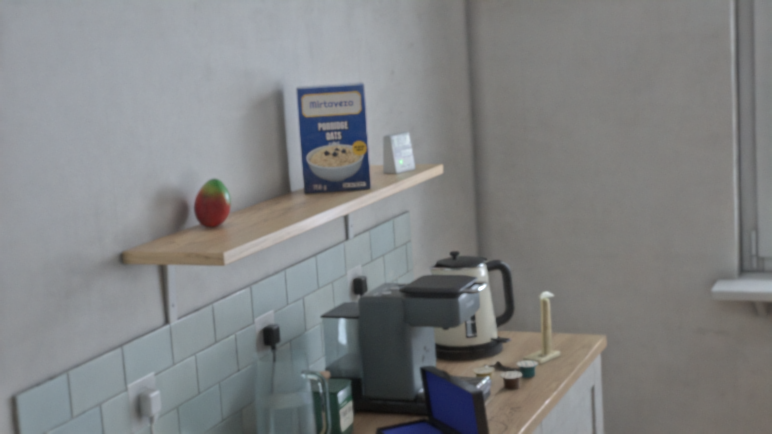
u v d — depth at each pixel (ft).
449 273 10.107
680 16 11.741
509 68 12.408
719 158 11.830
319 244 9.469
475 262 10.145
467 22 12.470
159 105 7.497
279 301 8.831
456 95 12.190
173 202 7.640
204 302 7.971
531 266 12.669
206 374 7.944
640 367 12.440
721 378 12.171
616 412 12.606
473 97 12.590
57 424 6.588
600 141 12.206
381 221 10.537
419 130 11.312
